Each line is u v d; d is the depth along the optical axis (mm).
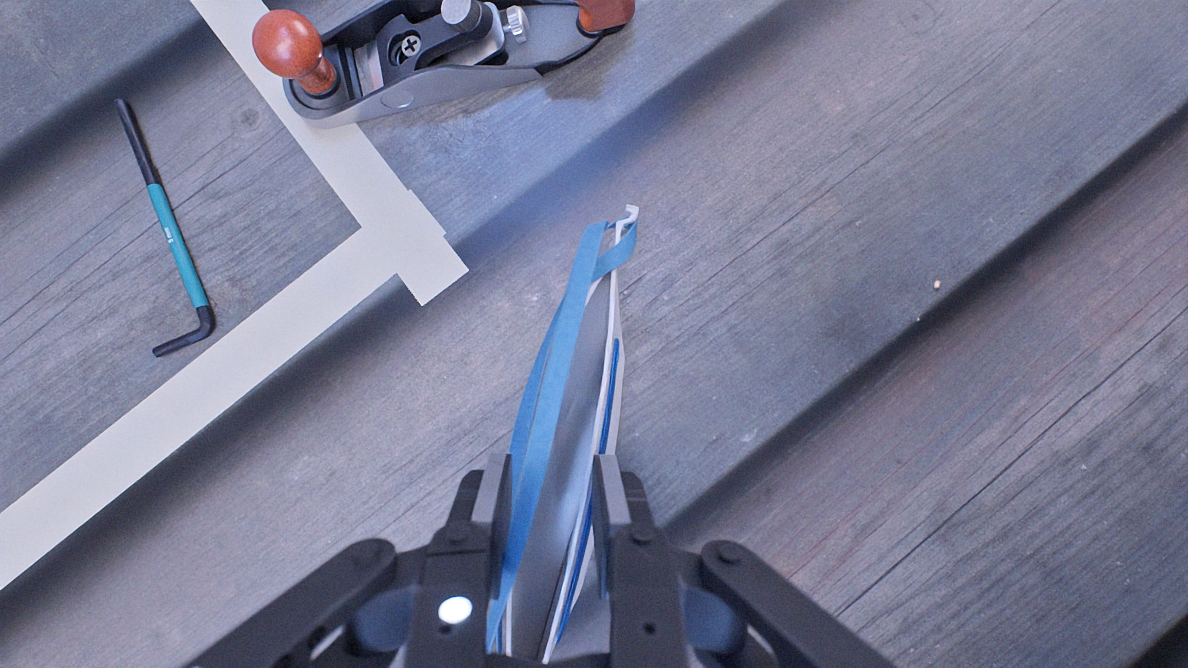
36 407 248
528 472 124
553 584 212
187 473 245
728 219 255
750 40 263
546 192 256
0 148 258
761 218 255
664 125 259
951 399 248
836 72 261
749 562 107
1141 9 264
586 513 164
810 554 242
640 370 249
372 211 255
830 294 252
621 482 138
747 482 245
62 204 256
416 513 244
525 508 126
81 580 241
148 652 238
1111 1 265
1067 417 247
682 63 262
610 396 167
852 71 261
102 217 255
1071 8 264
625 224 166
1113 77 261
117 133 259
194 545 242
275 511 244
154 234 255
